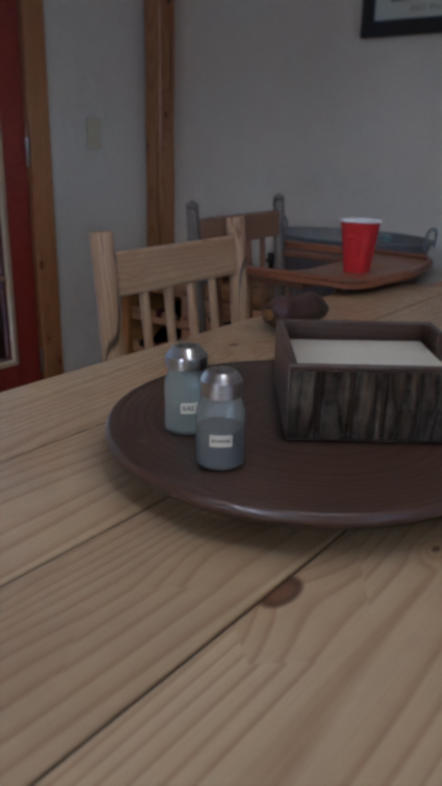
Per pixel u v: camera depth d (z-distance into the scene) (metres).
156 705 0.409
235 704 0.411
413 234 2.428
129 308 2.857
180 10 2.792
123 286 1.324
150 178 3.003
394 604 0.504
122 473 0.696
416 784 0.360
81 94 2.656
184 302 2.616
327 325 0.827
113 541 0.578
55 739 0.384
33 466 0.707
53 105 2.570
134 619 0.484
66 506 0.631
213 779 0.362
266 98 2.652
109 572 0.536
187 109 2.897
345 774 0.366
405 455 0.658
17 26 2.382
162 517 0.616
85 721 0.397
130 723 0.396
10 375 2.698
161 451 0.657
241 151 2.784
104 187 2.851
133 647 0.457
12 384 2.715
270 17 2.554
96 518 0.612
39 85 2.483
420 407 0.668
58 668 0.437
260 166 2.747
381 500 0.573
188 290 1.482
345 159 2.515
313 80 2.513
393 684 0.429
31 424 0.811
